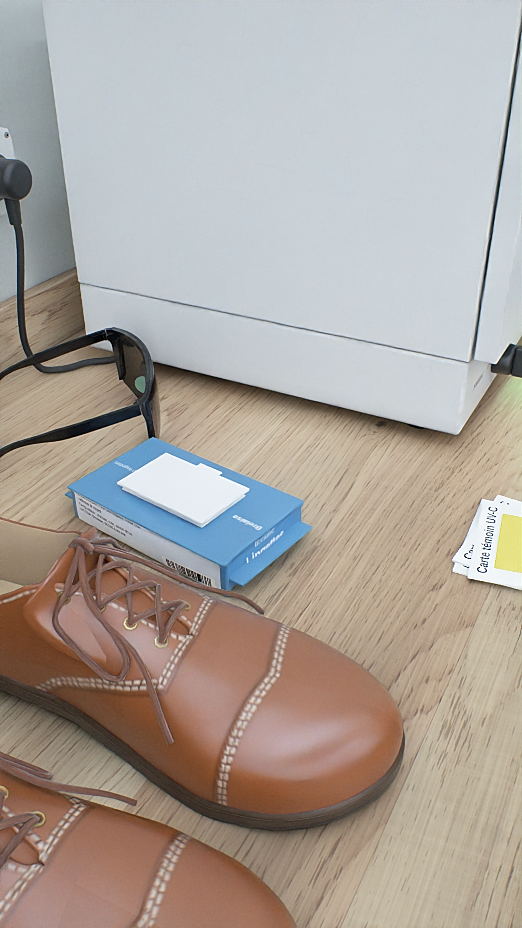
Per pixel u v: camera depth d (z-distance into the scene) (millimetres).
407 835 360
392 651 454
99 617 371
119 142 644
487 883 341
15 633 387
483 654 451
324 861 351
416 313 594
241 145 595
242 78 571
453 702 423
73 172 679
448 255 562
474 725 410
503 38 483
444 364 603
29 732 411
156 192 650
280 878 344
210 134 603
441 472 607
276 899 302
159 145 628
